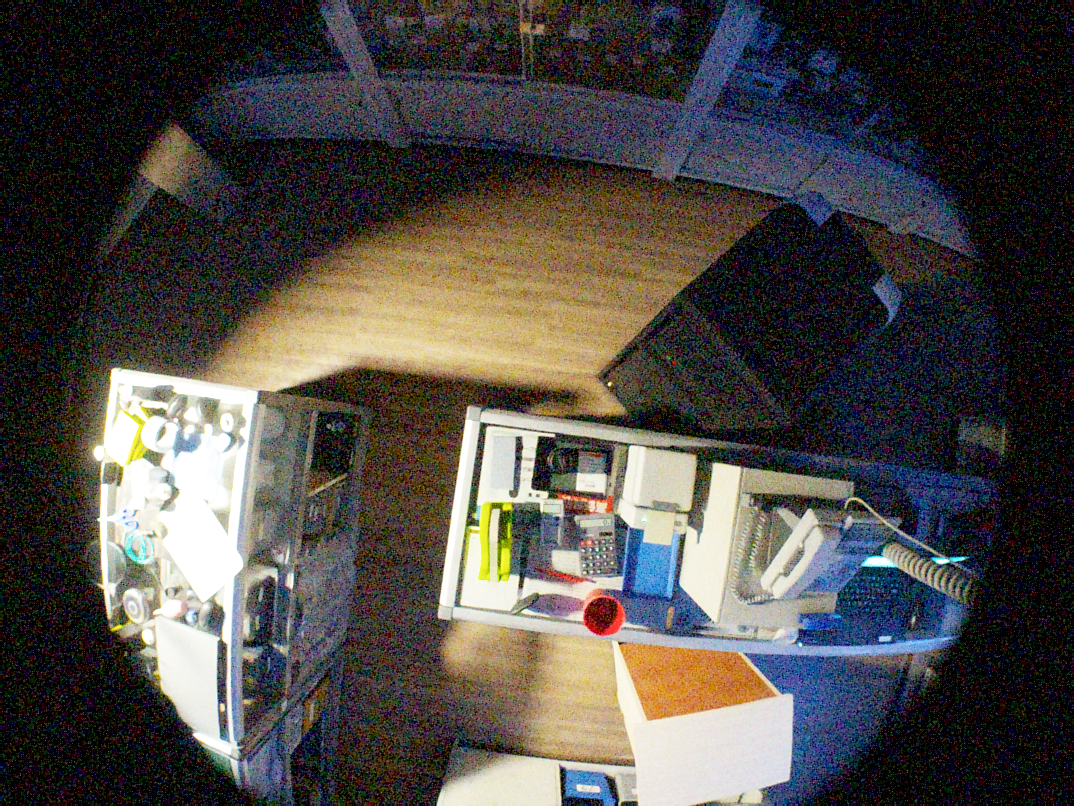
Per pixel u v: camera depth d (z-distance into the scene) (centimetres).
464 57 153.9
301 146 211.2
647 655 179.2
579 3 131.1
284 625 142.9
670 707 140.9
